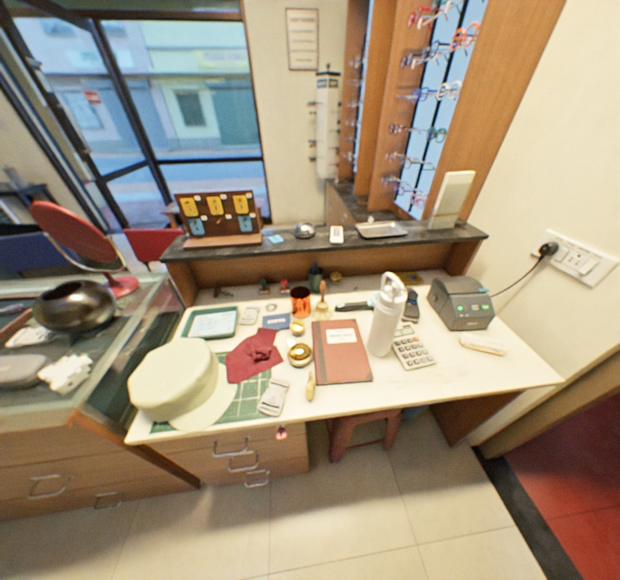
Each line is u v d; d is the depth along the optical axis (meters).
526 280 0.783
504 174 0.829
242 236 0.803
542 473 1.038
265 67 2.311
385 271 1.035
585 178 0.607
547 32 0.647
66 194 2.814
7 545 0.887
